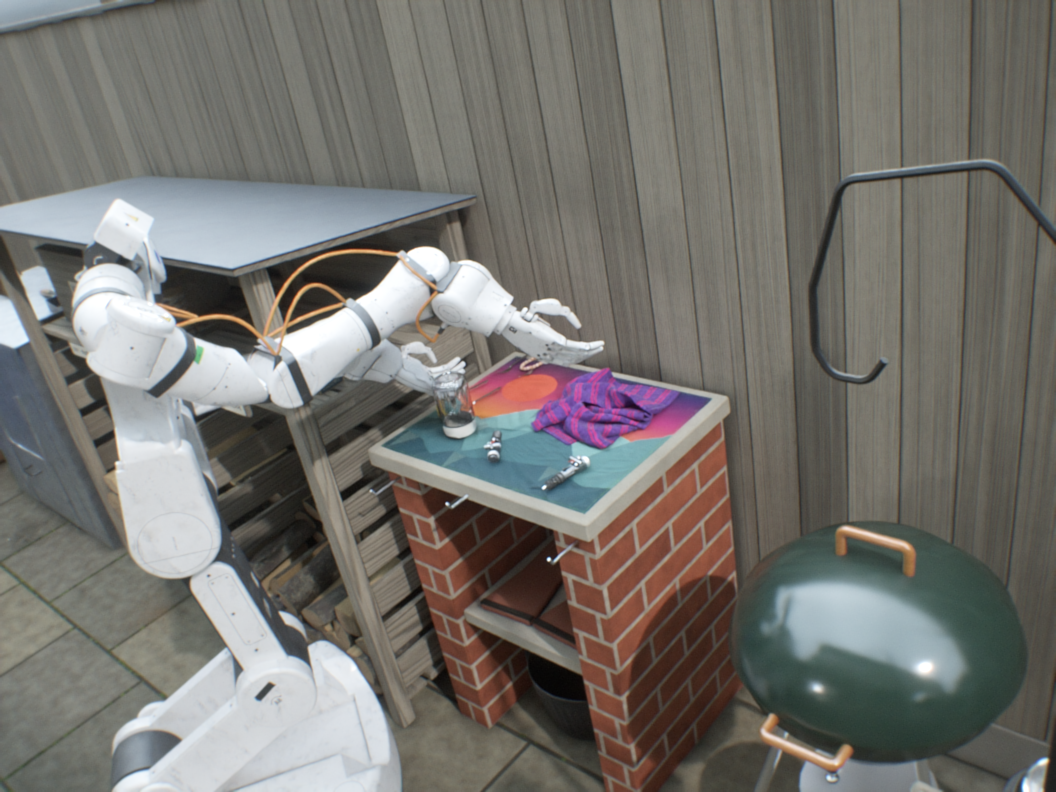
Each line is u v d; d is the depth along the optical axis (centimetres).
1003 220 145.2
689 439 187.9
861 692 134.0
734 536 219.1
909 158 150.5
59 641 303.9
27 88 354.4
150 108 300.1
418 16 205.8
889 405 175.2
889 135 150.9
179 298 243.0
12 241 445.2
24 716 274.3
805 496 199.2
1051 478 160.2
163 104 293.8
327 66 233.7
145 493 157.3
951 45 137.9
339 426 209.6
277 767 201.3
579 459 180.4
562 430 196.1
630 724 196.6
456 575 218.2
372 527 266.9
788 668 141.0
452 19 199.8
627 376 212.8
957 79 139.7
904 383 170.8
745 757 217.2
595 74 183.0
